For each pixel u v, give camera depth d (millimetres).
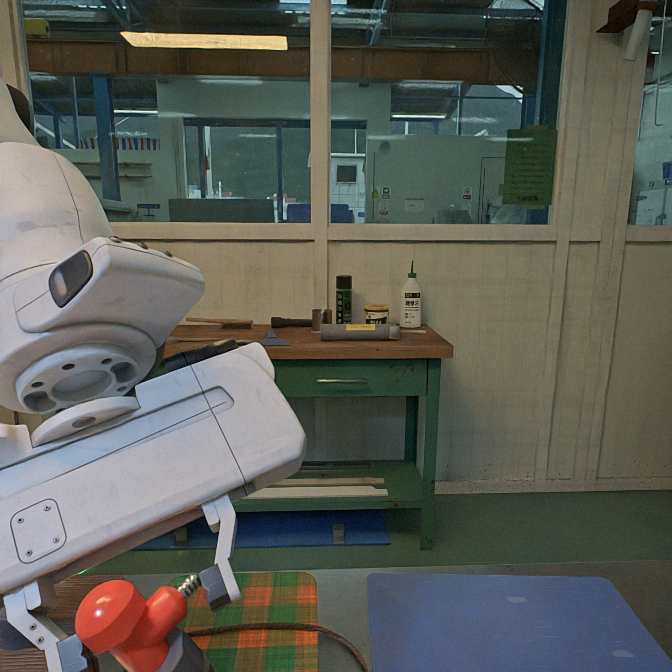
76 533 231
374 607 440
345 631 417
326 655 394
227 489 252
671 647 403
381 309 1965
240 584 470
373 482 1990
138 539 260
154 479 247
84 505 238
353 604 448
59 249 285
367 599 454
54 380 269
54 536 229
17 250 281
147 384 273
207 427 264
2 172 305
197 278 280
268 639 407
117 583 223
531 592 460
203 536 1962
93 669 222
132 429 262
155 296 267
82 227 307
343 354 1696
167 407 270
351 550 1900
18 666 376
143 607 223
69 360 261
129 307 264
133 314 270
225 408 273
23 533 229
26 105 608
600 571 493
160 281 260
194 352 300
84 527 233
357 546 1925
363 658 388
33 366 260
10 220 287
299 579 477
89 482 243
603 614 433
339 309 2002
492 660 386
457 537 1985
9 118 455
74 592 454
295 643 403
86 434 255
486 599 450
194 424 264
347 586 470
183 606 233
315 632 414
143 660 221
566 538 1982
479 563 1829
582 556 1872
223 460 256
